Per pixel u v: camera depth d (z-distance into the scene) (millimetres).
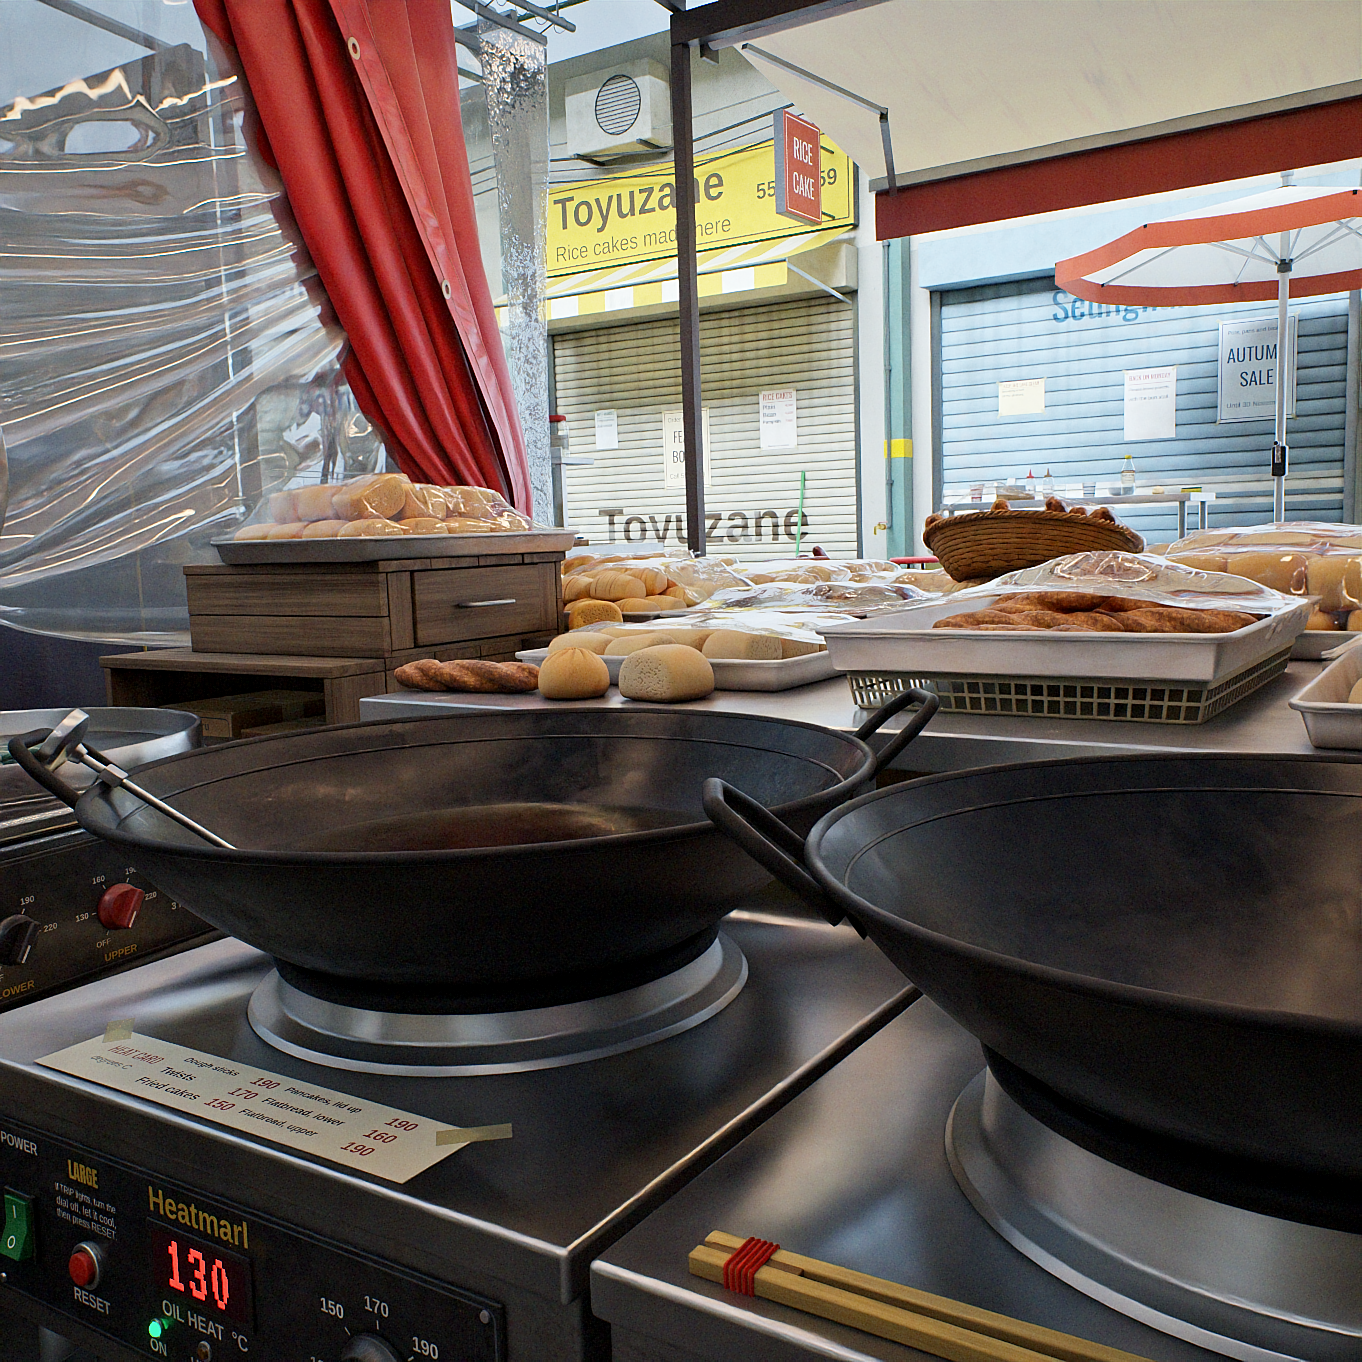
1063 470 8397
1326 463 7584
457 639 2274
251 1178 792
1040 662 1232
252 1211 809
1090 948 863
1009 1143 697
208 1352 846
